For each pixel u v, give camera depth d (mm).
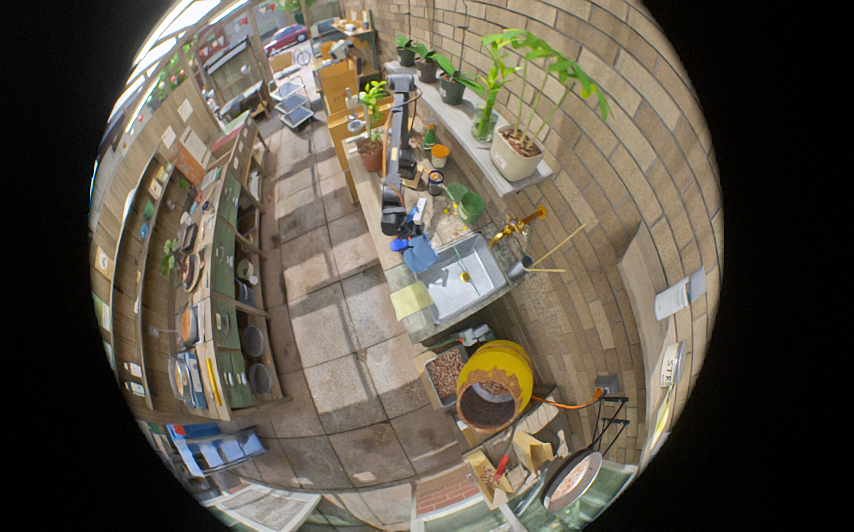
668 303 117
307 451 1043
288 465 920
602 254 433
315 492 796
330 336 1551
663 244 187
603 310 447
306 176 2342
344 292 1719
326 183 2267
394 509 766
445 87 648
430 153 1226
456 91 646
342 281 1763
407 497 852
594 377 468
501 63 413
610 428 273
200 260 917
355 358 1474
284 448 1015
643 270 202
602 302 449
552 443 532
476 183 1092
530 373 582
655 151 162
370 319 1617
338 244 1921
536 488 293
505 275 880
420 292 858
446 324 802
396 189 642
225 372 708
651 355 121
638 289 189
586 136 379
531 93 501
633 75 129
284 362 1424
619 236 354
